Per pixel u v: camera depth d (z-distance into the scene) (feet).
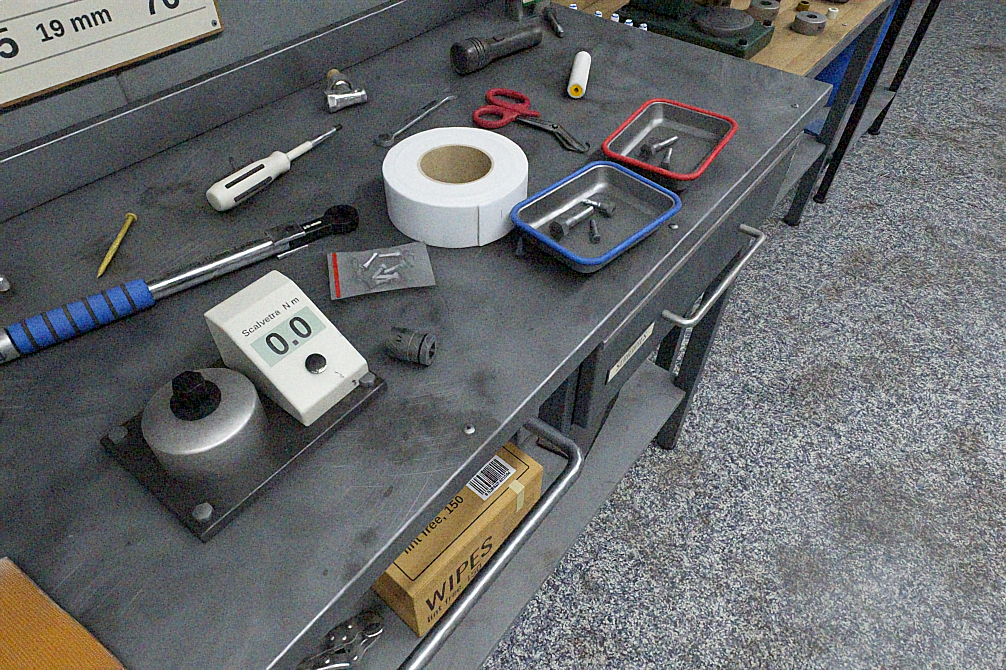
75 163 2.450
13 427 1.754
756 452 5.260
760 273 6.763
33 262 2.208
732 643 4.256
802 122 3.013
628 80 3.197
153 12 2.472
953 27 11.113
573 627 4.305
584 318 2.066
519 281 2.182
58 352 1.936
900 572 4.605
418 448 1.724
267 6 2.844
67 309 1.922
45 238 2.295
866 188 7.845
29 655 1.341
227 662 1.362
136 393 1.836
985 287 6.659
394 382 1.876
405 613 3.440
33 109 2.334
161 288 2.041
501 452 3.740
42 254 2.237
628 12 4.321
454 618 1.727
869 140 8.602
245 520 1.578
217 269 2.121
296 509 1.599
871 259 6.940
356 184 2.556
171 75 2.655
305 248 2.273
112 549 1.525
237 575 1.486
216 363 1.864
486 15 3.720
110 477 1.654
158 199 2.464
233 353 1.740
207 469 1.557
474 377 1.893
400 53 3.365
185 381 1.521
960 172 8.099
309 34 3.027
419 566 3.274
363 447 1.724
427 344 1.860
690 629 4.310
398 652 3.498
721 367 5.873
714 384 5.737
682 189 2.498
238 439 1.555
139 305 2.012
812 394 5.678
